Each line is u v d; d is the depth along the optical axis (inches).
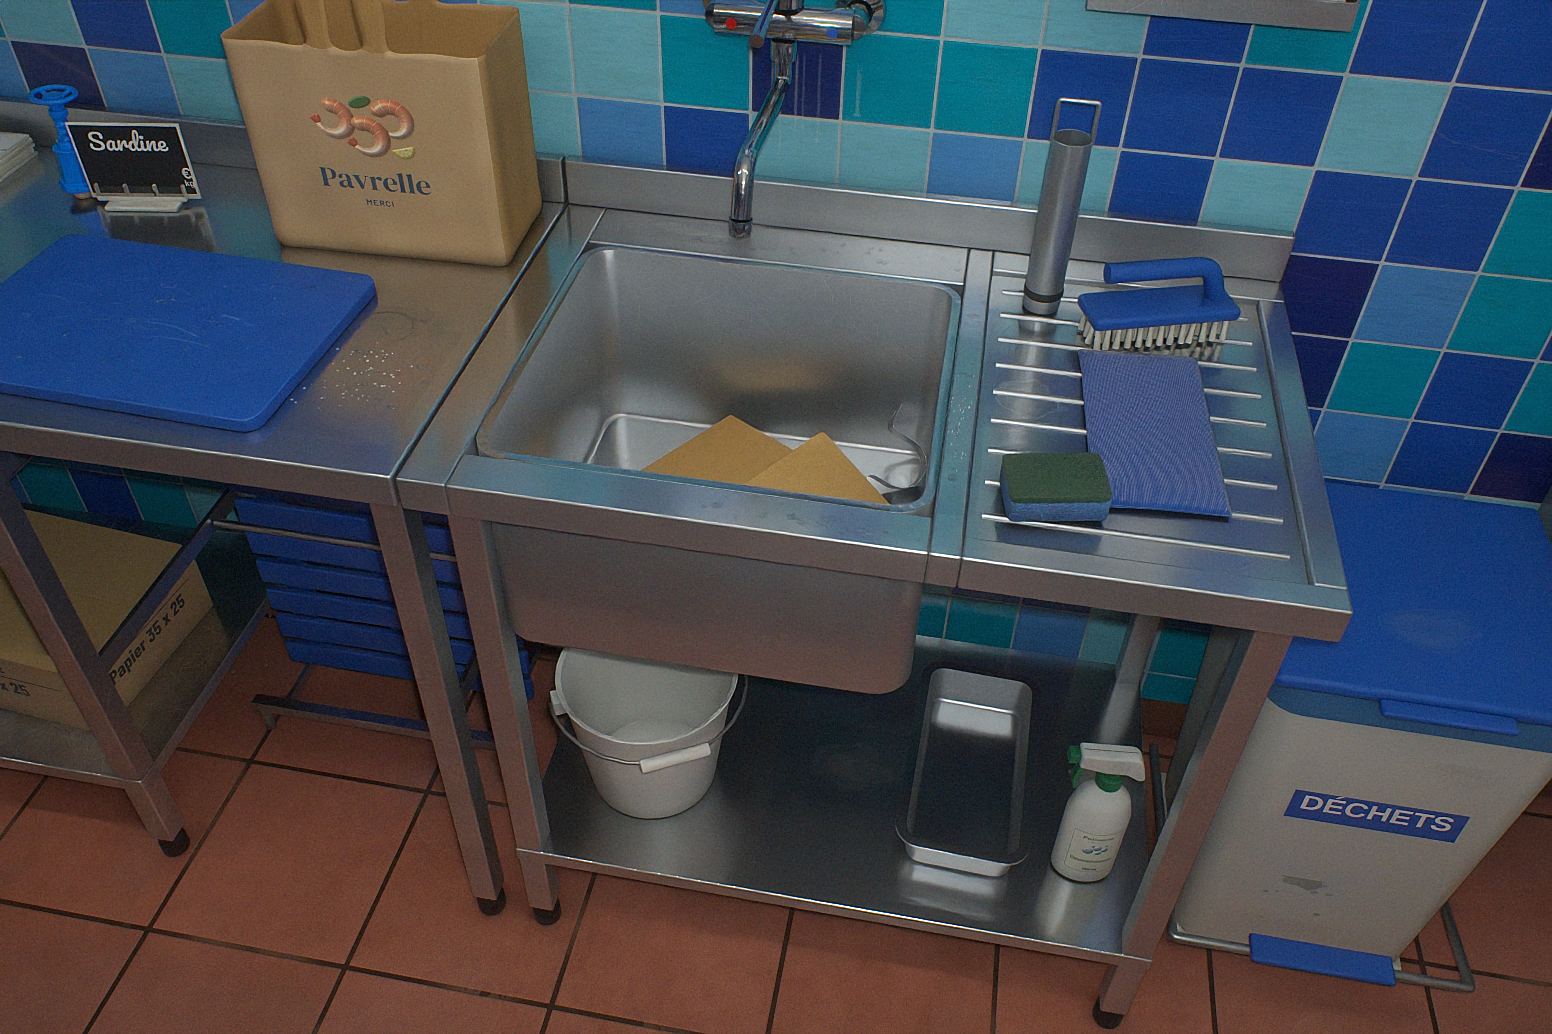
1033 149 57.19
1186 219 58.07
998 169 58.14
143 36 61.70
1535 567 59.17
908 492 62.07
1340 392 62.61
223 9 59.96
